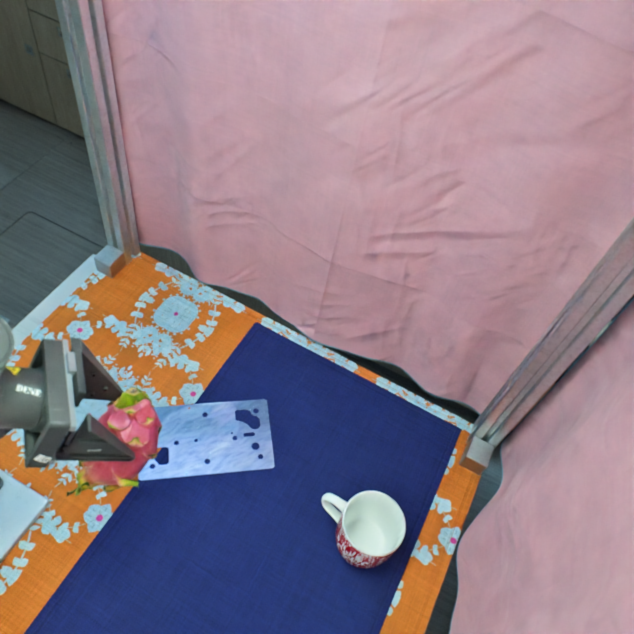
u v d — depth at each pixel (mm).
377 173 747
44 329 1004
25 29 2299
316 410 975
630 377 581
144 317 1041
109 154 904
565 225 682
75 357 575
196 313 1059
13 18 2287
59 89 2453
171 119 872
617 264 611
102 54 794
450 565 1762
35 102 2587
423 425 982
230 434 932
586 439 570
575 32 541
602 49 534
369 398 1000
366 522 872
